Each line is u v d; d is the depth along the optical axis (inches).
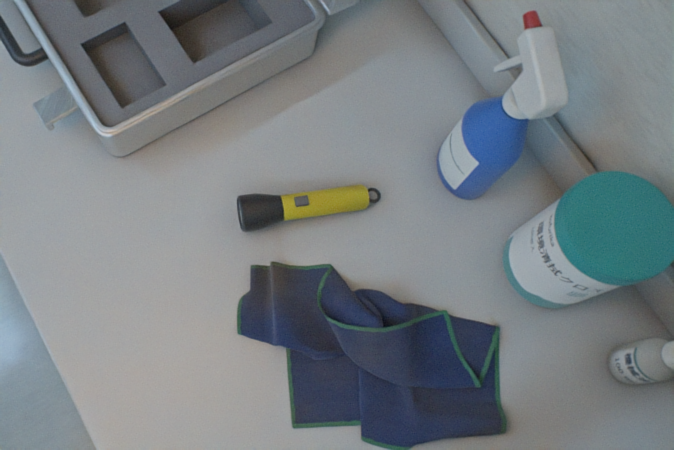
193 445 28.56
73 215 31.52
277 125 33.16
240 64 30.57
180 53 31.00
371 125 33.27
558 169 31.81
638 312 30.73
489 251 31.45
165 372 29.45
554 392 29.56
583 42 27.49
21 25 34.54
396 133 33.17
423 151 32.91
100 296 30.39
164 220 31.55
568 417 29.25
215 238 31.34
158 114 29.94
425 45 34.72
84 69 30.64
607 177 25.61
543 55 23.65
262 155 32.65
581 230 24.94
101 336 29.85
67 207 31.63
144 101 30.22
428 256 31.31
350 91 33.81
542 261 27.30
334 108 33.51
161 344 29.81
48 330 29.88
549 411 29.31
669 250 24.79
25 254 30.90
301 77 33.99
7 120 32.91
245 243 31.30
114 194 31.88
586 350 30.15
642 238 24.90
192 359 29.64
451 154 30.36
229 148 32.73
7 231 31.21
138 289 30.53
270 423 28.90
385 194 32.19
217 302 30.43
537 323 30.47
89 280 30.60
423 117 33.47
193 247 31.18
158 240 31.25
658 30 24.02
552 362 29.96
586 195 25.37
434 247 31.44
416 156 32.82
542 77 23.54
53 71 33.78
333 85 33.90
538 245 27.36
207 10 33.87
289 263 31.05
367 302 29.36
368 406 28.91
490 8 31.65
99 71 31.60
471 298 30.75
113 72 31.60
